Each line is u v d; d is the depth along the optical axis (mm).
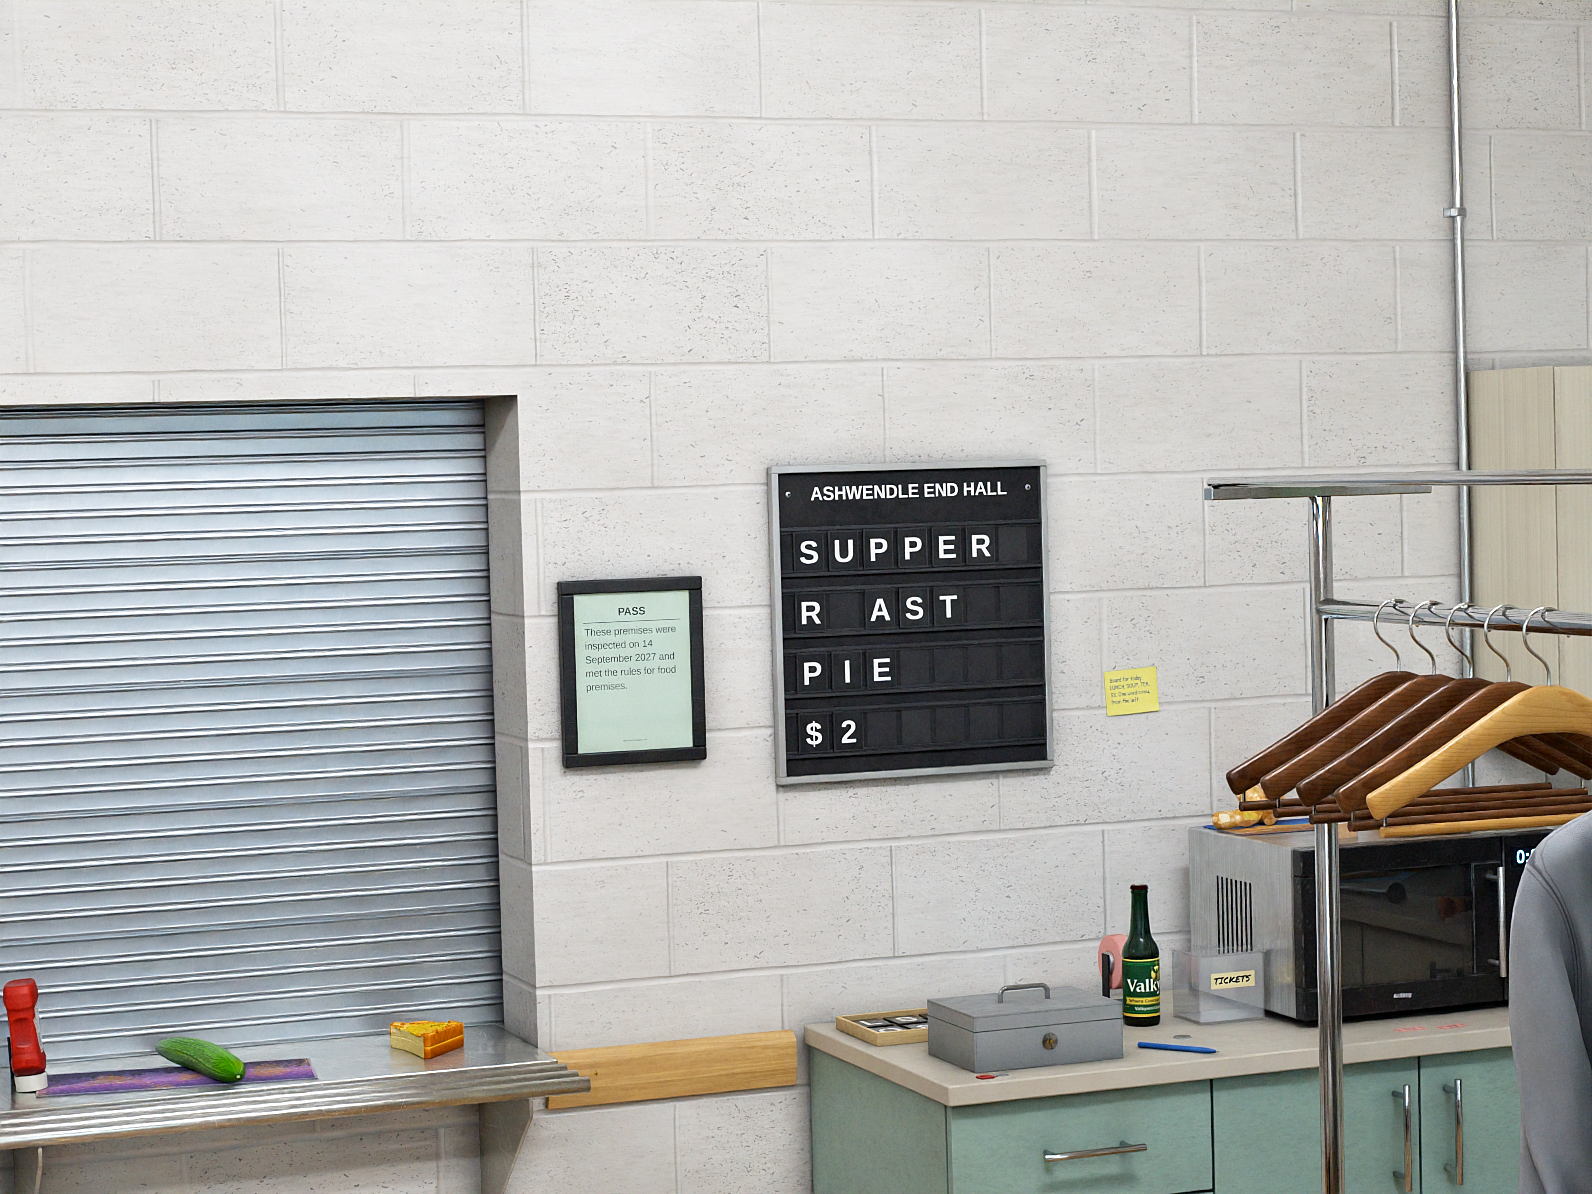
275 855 5238
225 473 5167
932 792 5395
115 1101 4800
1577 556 5488
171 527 5138
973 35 5384
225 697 5193
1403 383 5701
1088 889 5505
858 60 5311
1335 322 5648
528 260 5117
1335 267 5645
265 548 5194
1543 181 5795
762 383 5266
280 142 4969
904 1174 4941
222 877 5203
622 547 5187
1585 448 5488
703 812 5249
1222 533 5579
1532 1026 3011
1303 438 5631
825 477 5297
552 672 5151
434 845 5333
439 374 5070
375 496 5257
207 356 4938
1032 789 5461
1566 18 5803
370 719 5279
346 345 5016
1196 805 5575
